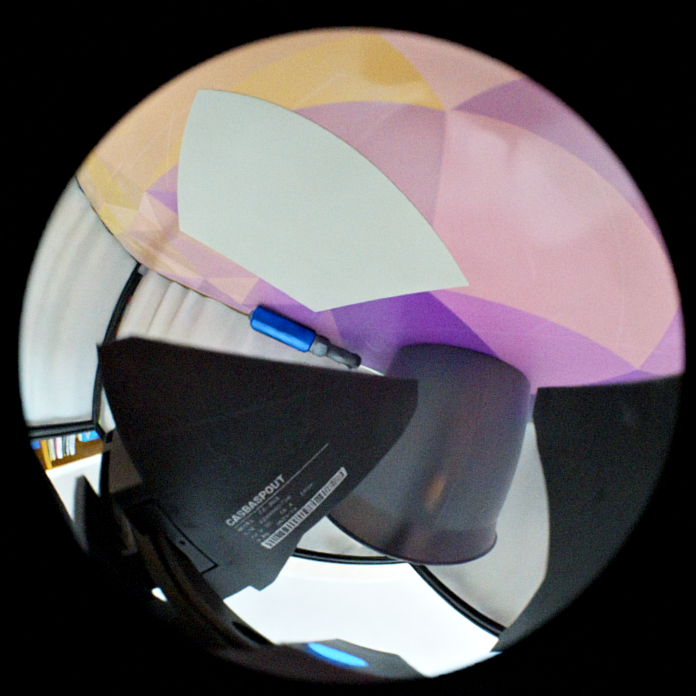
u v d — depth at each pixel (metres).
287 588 0.803
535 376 0.191
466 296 0.138
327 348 0.378
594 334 0.078
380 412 0.051
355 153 0.064
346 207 0.103
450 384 0.205
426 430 0.195
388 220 0.103
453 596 0.211
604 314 0.057
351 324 0.288
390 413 0.055
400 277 0.152
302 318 0.343
